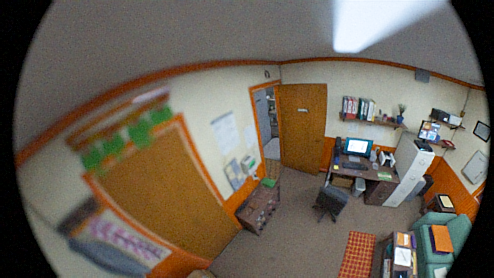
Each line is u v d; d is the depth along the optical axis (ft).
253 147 5.388
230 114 3.978
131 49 0.645
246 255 4.130
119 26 0.278
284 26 1.296
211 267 3.504
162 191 2.310
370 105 3.747
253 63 4.485
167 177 2.437
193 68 2.573
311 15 0.884
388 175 3.335
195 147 3.025
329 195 3.726
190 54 1.761
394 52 1.224
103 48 0.321
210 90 3.191
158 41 0.829
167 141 2.402
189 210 2.979
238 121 4.355
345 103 4.586
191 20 0.732
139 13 0.307
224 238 4.465
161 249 1.976
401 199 2.647
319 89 5.327
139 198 1.780
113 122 1.313
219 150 3.799
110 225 0.857
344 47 1.651
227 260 3.913
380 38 0.899
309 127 6.722
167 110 2.254
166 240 2.196
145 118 1.906
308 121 6.593
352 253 2.545
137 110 1.680
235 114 4.177
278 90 7.014
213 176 3.702
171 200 2.508
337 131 6.190
